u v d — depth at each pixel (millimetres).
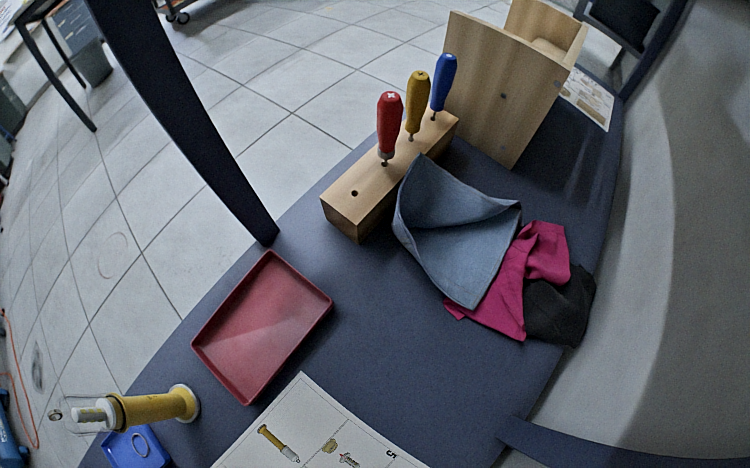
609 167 503
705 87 193
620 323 289
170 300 541
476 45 340
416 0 1194
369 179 390
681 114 290
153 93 150
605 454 123
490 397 329
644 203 372
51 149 842
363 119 753
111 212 643
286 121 756
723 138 148
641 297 270
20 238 608
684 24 245
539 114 355
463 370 347
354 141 718
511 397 326
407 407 328
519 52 301
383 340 367
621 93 632
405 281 401
